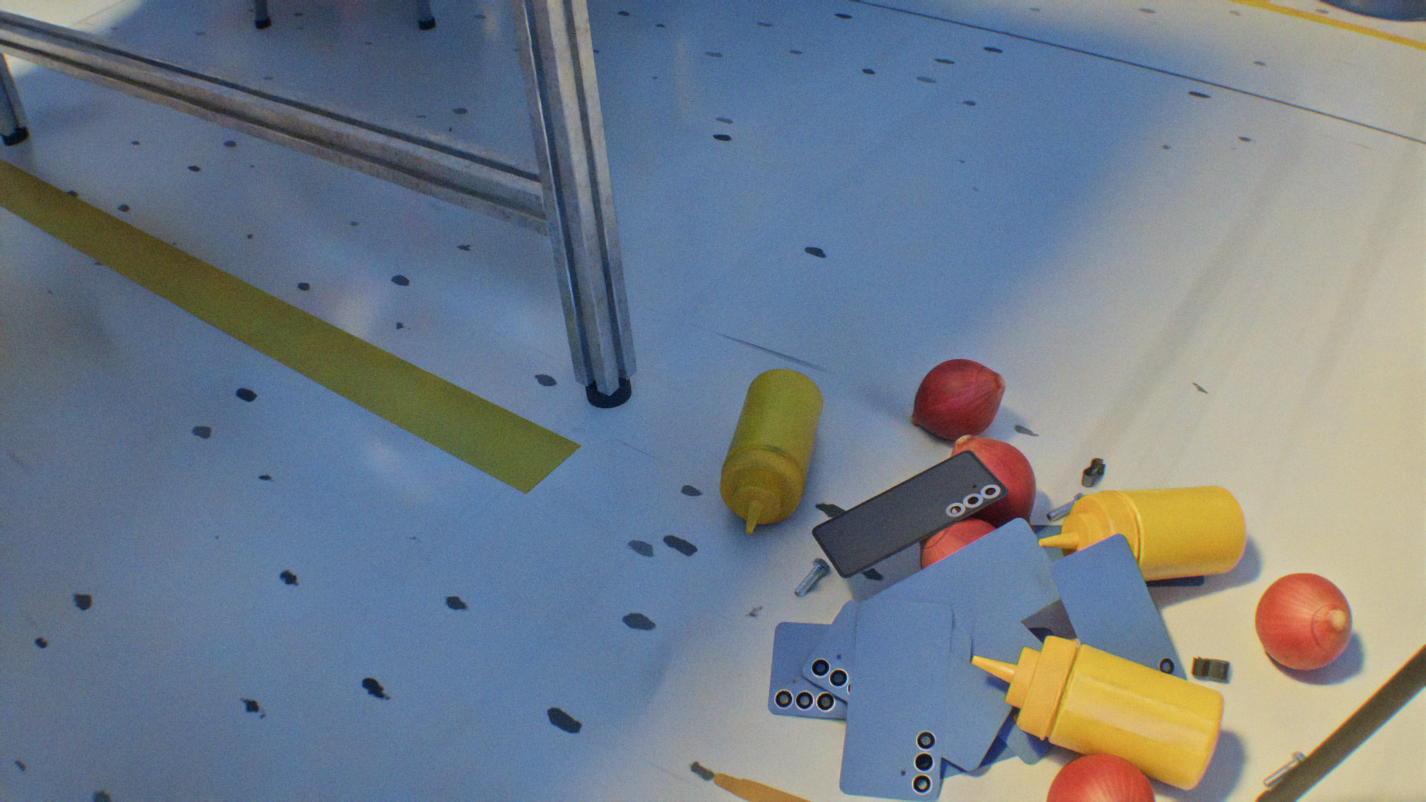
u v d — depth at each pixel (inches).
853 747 33.96
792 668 36.00
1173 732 30.53
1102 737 31.16
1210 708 30.68
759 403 42.35
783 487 40.19
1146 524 35.45
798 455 40.85
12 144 71.60
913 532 37.35
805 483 40.98
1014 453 39.28
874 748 33.84
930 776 33.16
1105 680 31.38
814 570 39.33
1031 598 35.40
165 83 54.38
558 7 37.39
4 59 69.07
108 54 57.47
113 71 57.07
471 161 45.33
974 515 39.23
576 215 41.66
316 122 48.47
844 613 36.20
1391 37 67.53
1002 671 33.03
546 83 39.57
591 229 42.23
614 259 43.82
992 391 42.20
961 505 37.54
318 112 49.79
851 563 37.21
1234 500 36.78
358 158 47.94
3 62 69.08
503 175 43.51
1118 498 35.99
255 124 51.45
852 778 33.51
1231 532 36.27
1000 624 35.27
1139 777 29.86
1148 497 36.19
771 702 35.77
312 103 49.93
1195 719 30.52
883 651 35.26
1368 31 68.27
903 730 33.96
